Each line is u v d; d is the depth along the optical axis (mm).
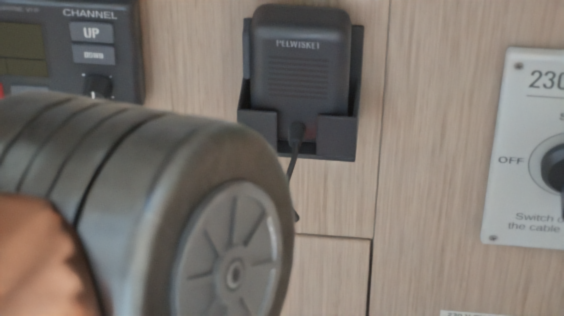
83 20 882
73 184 448
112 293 432
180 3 891
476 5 869
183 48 915
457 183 970
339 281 1047
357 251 1024
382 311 1066
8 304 419
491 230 983
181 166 442
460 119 932
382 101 929
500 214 972
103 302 434
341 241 1019
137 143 451
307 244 1024
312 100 887
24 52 904
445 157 956
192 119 464
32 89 922
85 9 876
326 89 880
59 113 476
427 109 929
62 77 916
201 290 455
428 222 998
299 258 1035
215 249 456
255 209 474
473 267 1024
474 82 910
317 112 893
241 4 887
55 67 910
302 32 855
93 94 903
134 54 898
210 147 452
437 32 886
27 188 454
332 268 1039
